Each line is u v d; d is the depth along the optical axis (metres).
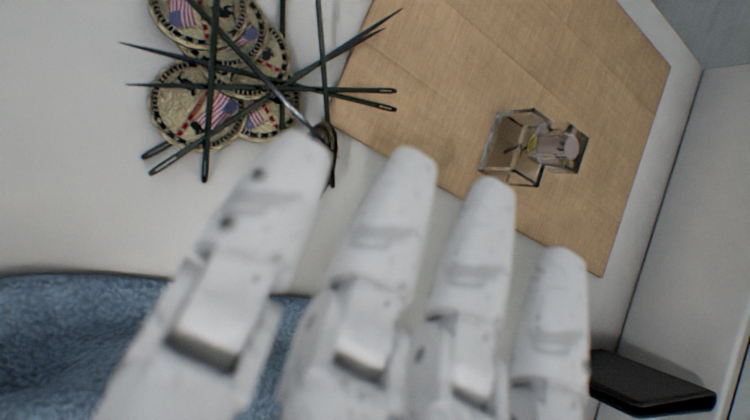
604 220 0.402
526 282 0.362
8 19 0.184
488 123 0.320
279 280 0.065
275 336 0.245
